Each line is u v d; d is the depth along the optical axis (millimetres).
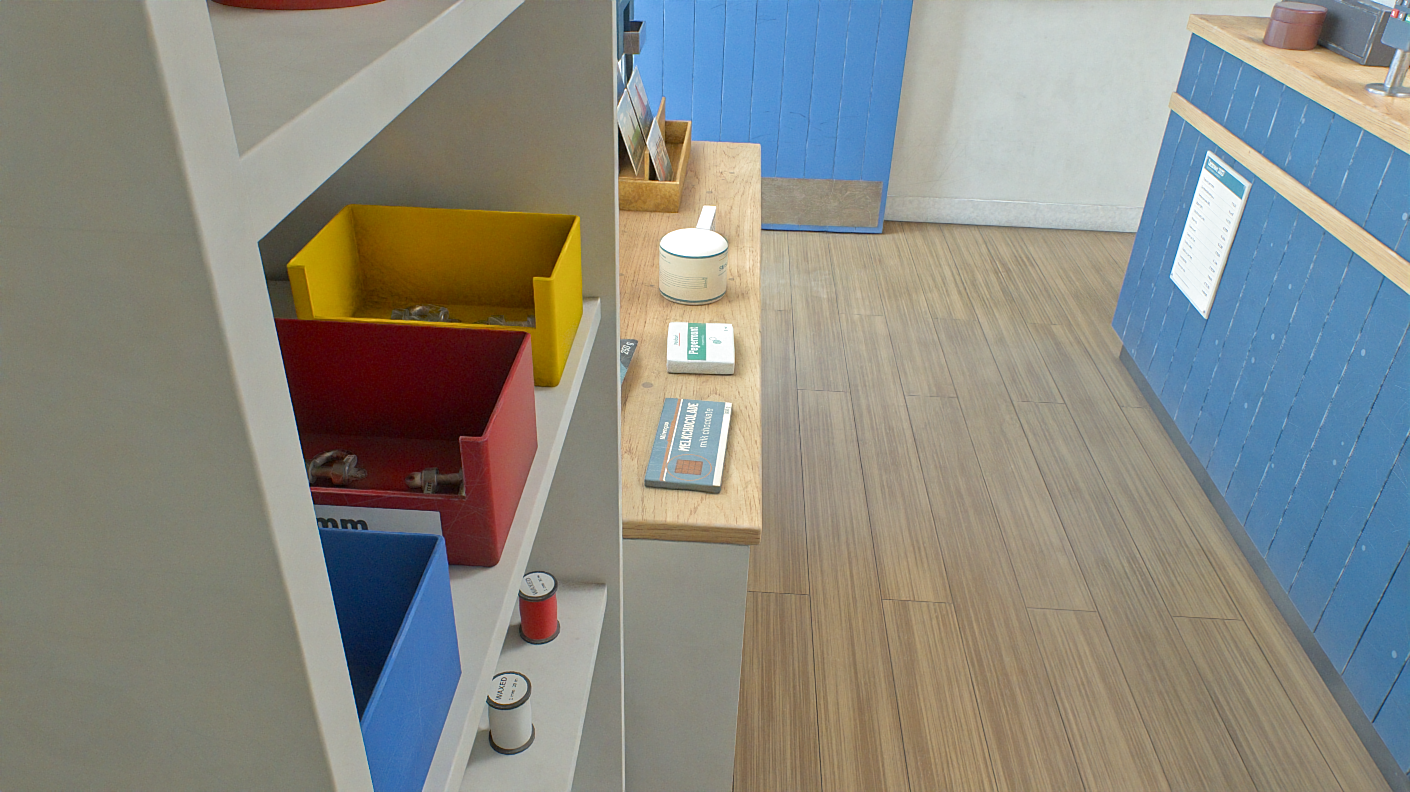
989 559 2074
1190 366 2316
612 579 886
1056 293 3200
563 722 755
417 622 356
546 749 734
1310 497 1816
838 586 1988
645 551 968
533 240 687
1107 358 2838
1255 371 2029
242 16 308
